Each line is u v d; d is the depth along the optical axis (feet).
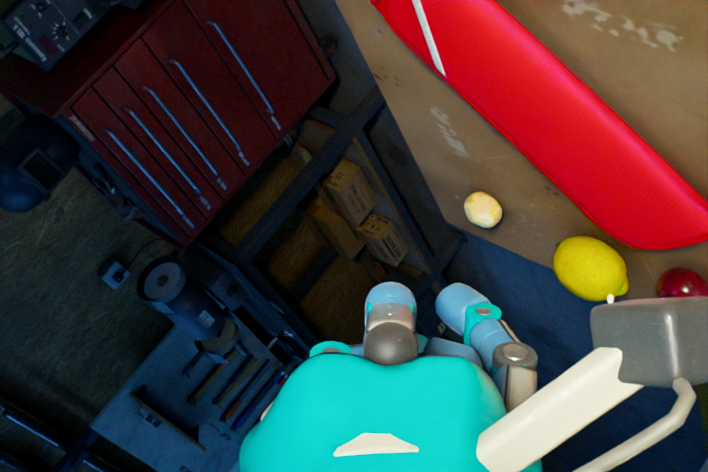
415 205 12.173
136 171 7.929
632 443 0.535
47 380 10.040
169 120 7.990
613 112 2.476
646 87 2.331
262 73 8.607
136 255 10.087
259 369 11.780
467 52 2.588
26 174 7.536
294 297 12.391
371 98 9.443
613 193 2.704
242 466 0.715
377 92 9.462
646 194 2.595
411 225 10.849
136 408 10.360
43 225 9.253
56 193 9.226
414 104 3.400
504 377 0.844
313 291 13.045
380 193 10.238
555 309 11.738
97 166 7.973
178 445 11.147
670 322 0.547
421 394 0.665
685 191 2.510
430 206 11.795
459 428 0.642
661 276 2.967
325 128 9.726
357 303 13.992
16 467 9.750
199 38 7.900
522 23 2.479
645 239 2.799
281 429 0.678
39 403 10.077
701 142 2.363
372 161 9.814
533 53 2.426
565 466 19.459
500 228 3.831
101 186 8.866
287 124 9.120
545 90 2.497
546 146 2.737
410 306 0.851
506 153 3.205
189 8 7.706
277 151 10.437
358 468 0.618
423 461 0.619
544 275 11.010
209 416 11.382
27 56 6.919
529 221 3.559
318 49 9.059
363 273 13.811
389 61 3.245
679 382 0.540
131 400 10.252
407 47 3.061
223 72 8.245
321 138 10.076
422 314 12.135
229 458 12.014
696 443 12.254
